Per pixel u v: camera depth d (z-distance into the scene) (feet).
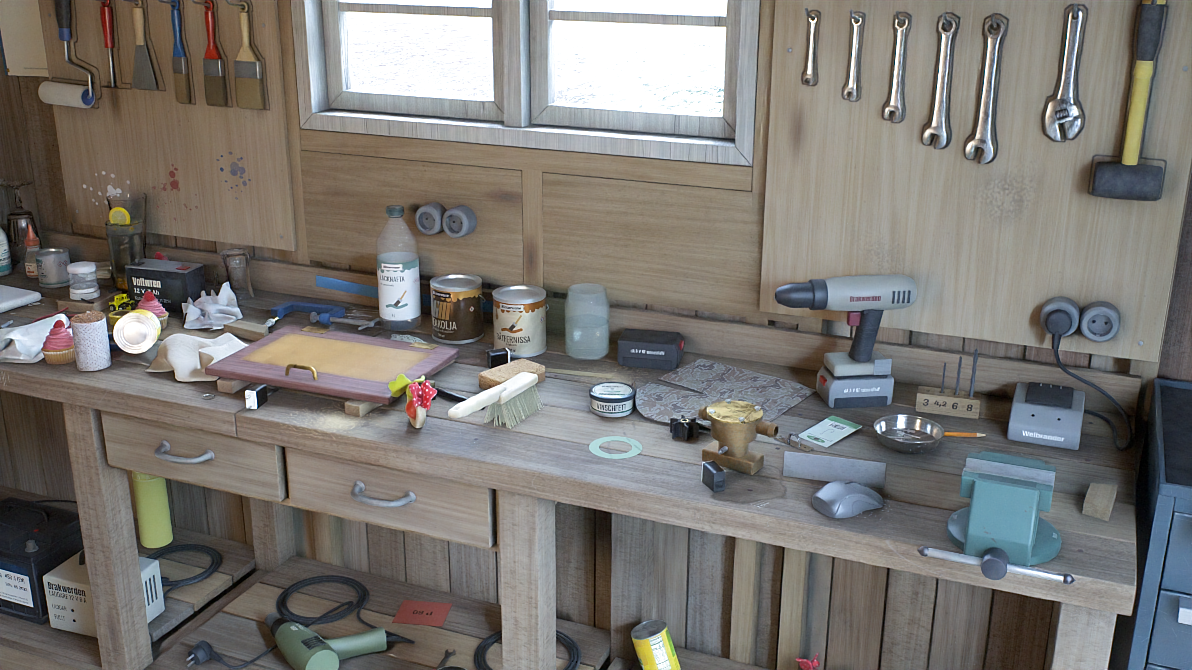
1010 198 6.687
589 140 7.620
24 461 10.895
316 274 8.684
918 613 7.903
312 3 8.205
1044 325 6.696
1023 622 7.636
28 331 7.728
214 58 8.415
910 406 6.895
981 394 7.063
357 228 8.511
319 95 8.414
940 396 6.744
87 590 8.263
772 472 6.062
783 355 7.468
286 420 6.650
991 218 6.759
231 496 10.016
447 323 7.799
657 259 7.683
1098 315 6.621
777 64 6.964
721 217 7.429
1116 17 6.213
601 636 8.485
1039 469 5.089
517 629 6.563
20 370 7.352
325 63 8.430
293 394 7.009
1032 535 4.903
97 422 7.418
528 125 7.932
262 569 9.466
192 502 10.212
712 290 7.600
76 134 9.202
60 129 9.250
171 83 8.703
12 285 9.016
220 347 7.433
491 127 7.863
